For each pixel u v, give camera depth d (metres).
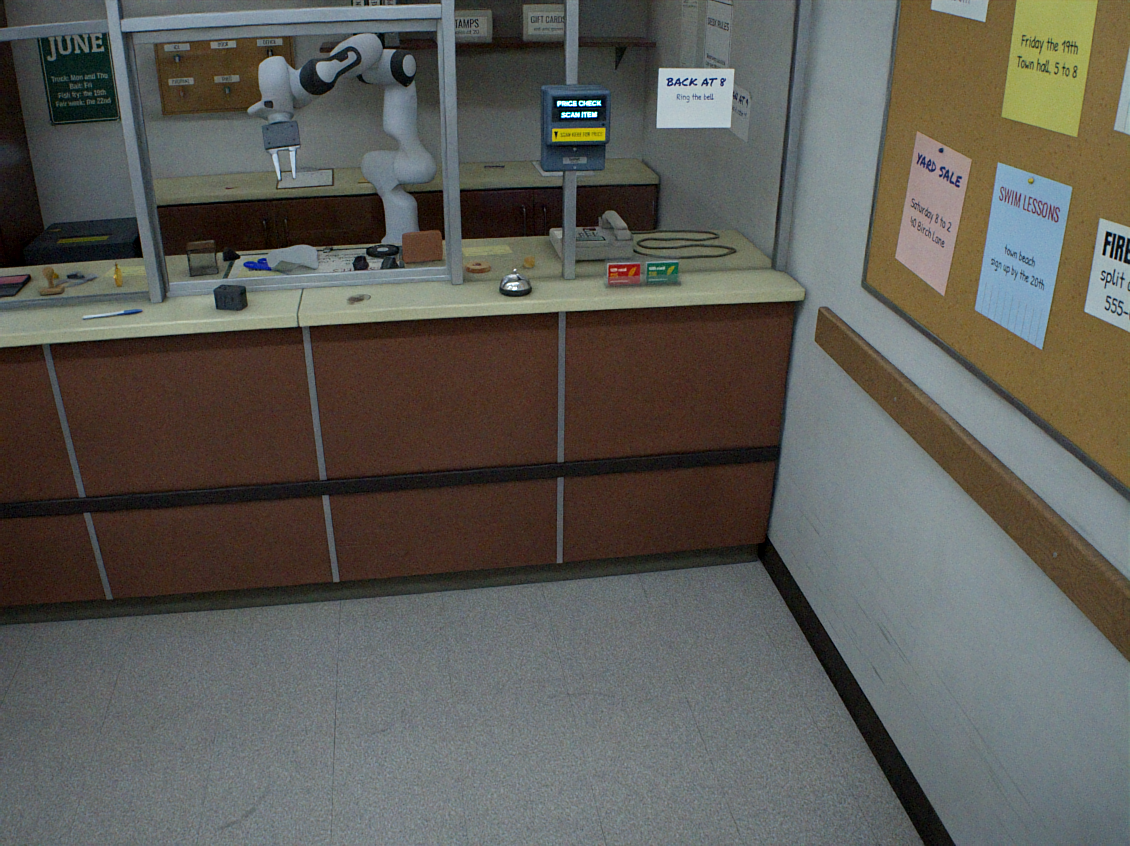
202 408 2.463
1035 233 1.558
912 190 1.950
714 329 2.600
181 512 2.590
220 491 2.568
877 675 2.291
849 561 2.418
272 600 2.817
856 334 2.266
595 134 2.294
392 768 2.278
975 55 1.675
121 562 2.631
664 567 2.996
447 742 2.358
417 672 2.584
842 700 2.485
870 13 2.072
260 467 2.568
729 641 2.705
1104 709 1.468
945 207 1.831
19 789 2.166
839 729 2.395
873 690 2.316
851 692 2.437
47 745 2.298
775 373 2.694
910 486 2.084
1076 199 1.445
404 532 2.736
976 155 1.709
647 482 2.792
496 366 2.546
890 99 2.004
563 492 2.761
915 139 1.919
